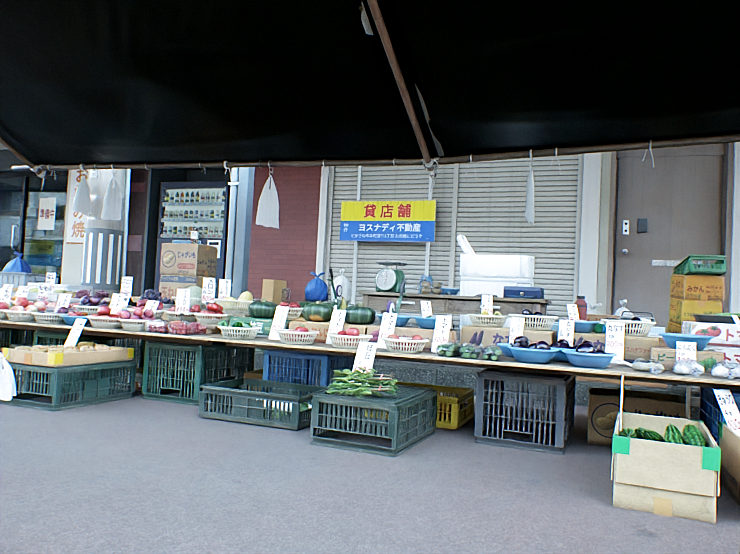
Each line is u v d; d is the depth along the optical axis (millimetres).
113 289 5855
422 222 7464
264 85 4096
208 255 5654
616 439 1831
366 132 4315
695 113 3562
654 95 3475
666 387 3676
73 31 4010
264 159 4939
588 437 2704
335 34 3638
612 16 3069
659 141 3909
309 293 5201
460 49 3487
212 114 4437
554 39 3265
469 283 5135
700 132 3776
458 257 7472
